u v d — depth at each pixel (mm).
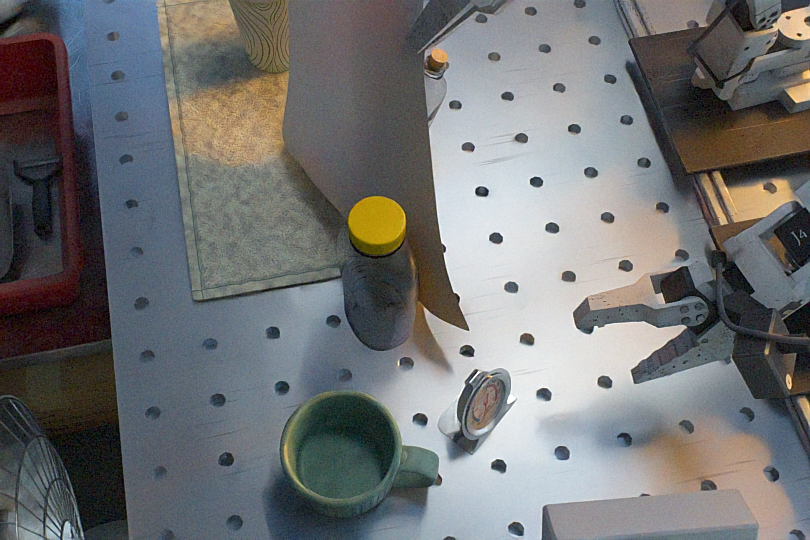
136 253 875
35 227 1258
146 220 879
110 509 1502
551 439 788
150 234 872
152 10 998
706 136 902
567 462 779
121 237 870
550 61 976
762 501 767
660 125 940
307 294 847
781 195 904
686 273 702
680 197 901
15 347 1192
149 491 762
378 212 704
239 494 762
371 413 759
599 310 704
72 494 1195
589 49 984
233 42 974
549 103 950
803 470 780
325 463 767
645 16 979
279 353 820
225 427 788
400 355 821
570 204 895
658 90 927
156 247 866
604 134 934
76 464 1534
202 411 794
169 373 809
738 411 802
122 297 842
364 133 805
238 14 888
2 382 1426
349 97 829
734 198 902
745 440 791
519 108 947
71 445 1549
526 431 791
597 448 785
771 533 755
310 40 864
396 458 726
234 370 812
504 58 976
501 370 764
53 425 1519
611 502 448
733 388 812
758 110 917
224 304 841
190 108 934
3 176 1309
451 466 776
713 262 695
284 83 951
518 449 784
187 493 762
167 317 834
